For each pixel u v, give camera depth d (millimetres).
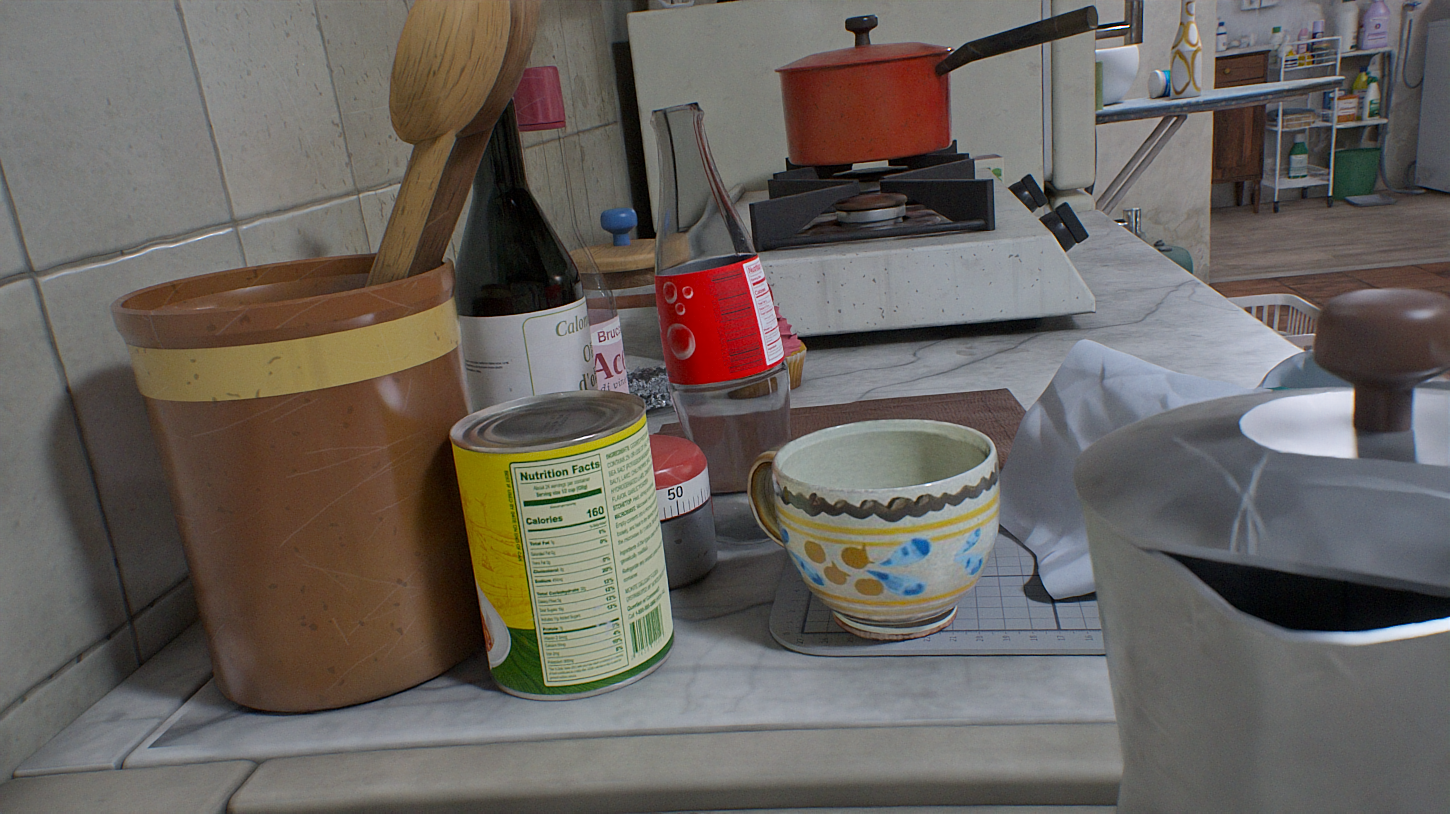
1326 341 196
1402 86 6772
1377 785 171
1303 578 252
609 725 441
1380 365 190
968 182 963
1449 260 5034
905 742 409
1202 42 4830
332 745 453
